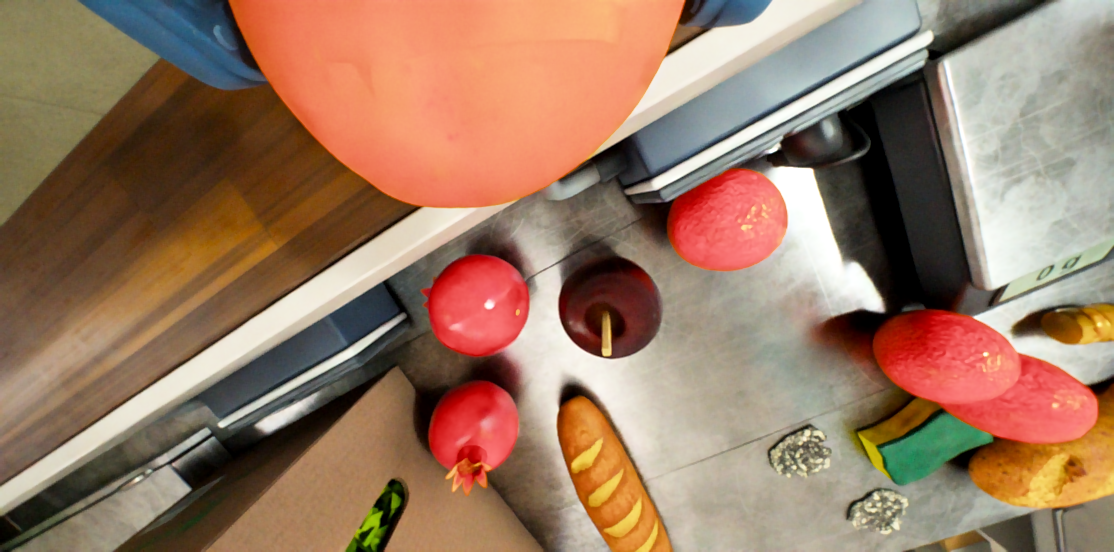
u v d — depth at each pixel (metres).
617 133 0.136
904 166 0.226
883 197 0.256
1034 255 0.201
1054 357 0.281
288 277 0.140
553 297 0.301
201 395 0.252
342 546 0.198
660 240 0.279
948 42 0.223
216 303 0.146
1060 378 0.210
